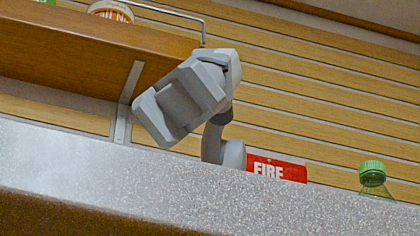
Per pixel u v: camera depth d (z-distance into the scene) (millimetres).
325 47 2316
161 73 1946
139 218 1036
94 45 1892
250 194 1099
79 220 1090
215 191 1087
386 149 2165
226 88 1501
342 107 2210
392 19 2438
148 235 1107
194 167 1099
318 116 2163
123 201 1041
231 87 1513
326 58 2287
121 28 1910
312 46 2298
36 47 1900
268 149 2061
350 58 2314
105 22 1907
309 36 2316
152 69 1938
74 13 1897
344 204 1132
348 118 2188
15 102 1932
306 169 2004
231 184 1100
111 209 1030
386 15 2433
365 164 1381
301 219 1099
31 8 1871
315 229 1096
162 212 1048
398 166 2145
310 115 2158
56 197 1018
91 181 1044
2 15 1837
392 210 1149
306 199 1119
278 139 2085
